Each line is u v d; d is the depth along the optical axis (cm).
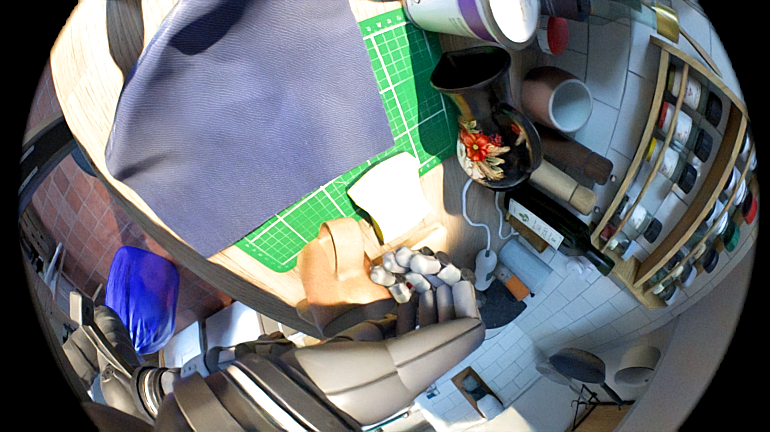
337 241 18.8
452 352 7.7
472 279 13.3
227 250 18.7
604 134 26.9
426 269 12.8
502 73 13.0
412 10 13.3
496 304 76.8
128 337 13.5
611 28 14.5
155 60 6.2
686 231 11.9
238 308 125.1
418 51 17.3
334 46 13.8
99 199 48.6
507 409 68.3
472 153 21.1
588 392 51.9
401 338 7.9
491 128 17.7
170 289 79.3
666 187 17.6
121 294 47.8
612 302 36.5
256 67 11.9
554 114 29.5
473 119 17.6
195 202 14.3
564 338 62.0
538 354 82.8
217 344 106.1
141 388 5.2
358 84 16.6
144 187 10.9
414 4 12.6
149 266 73.2
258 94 13.1
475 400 71.9
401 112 20.3
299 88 14.3
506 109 14.1
